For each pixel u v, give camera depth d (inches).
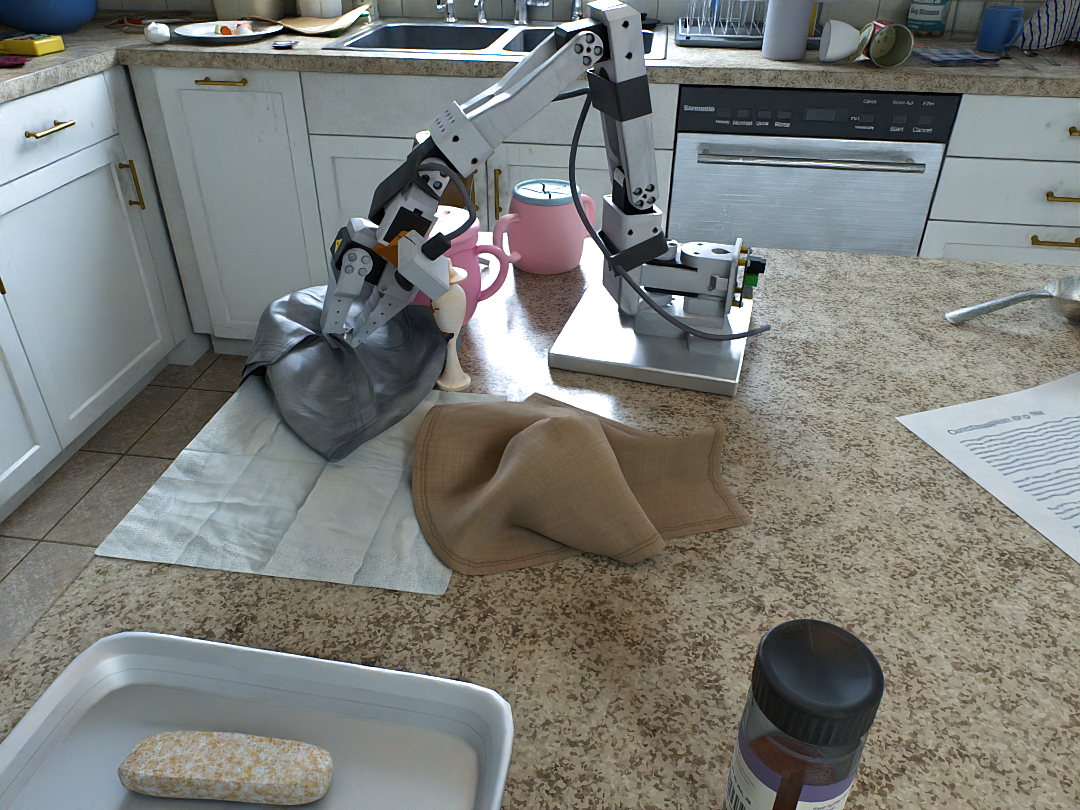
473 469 21.62
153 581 18.36
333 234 85.28
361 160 80.86
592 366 25.97
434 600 17.90
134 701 15.53
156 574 18.55
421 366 25.68
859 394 25.23
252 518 20.15
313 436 22.06
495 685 16.01
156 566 18.77
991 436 23.29
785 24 71.74
